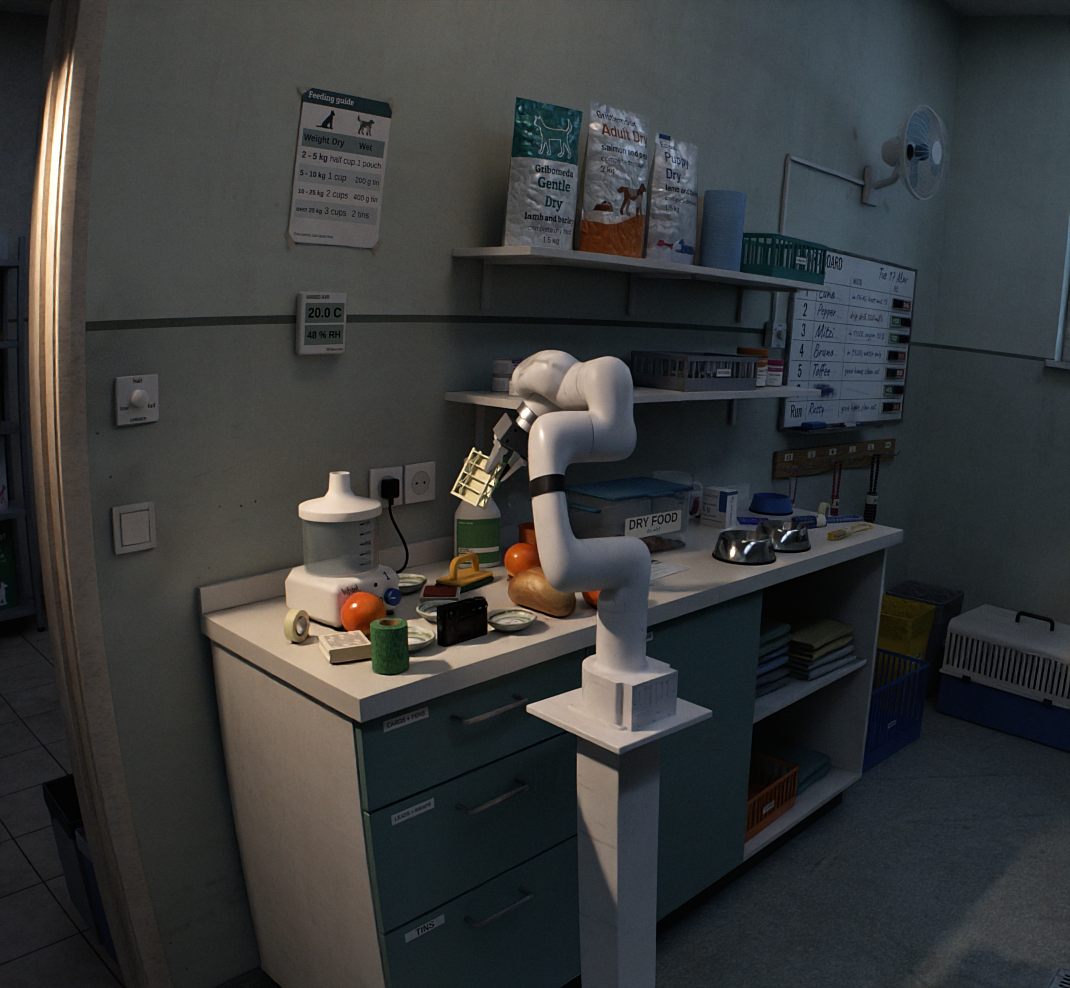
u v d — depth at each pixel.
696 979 2.165
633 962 1.665
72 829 1.765
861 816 3.031
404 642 1.422
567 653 1.733
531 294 2.141
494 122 1.906
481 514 2.007
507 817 1.673
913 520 4.304
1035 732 3.702
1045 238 3.754
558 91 2.034
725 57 2.506
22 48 3.102
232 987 1.732
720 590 2.087
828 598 2.992
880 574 2.886
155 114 1.263
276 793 1.552
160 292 1.372
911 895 2.606
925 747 3.591
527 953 1.785
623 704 1.488
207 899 1.670
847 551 2.566
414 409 1.931
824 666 2.781
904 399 3.930
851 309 3.411
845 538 2.659
